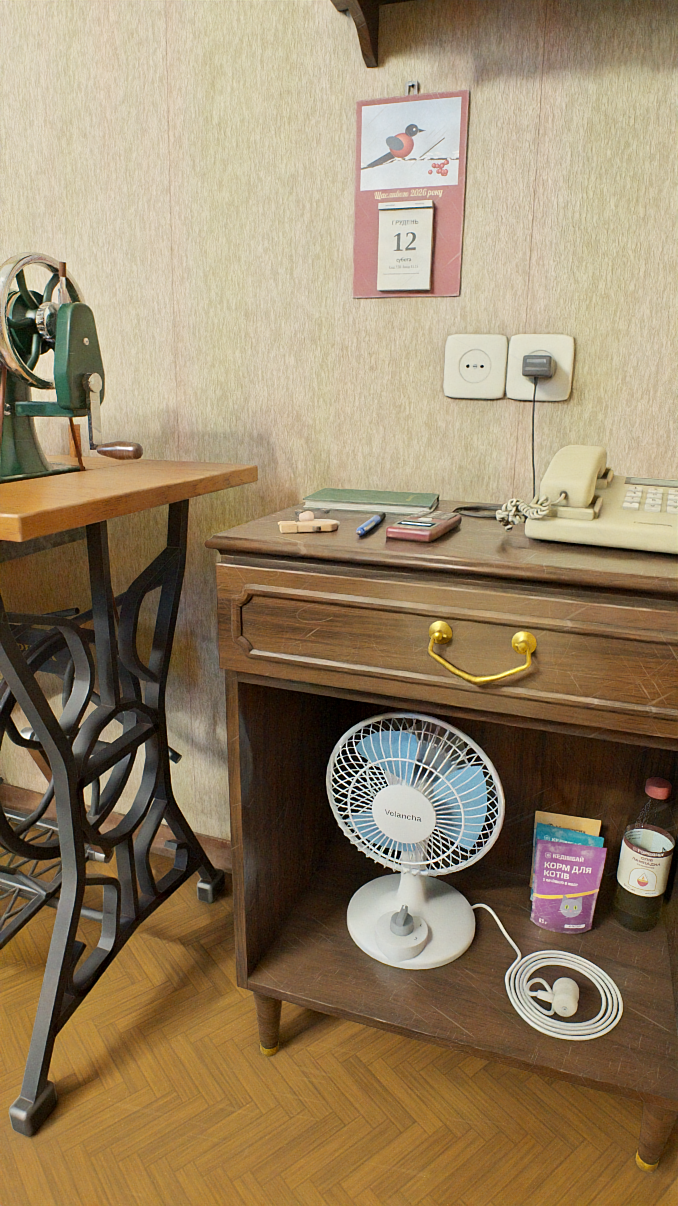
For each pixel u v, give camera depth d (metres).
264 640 0.713
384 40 0.873
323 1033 0.966
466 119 0.865
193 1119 0.838
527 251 0.887
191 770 1.290
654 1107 0.747
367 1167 0.787
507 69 0.838
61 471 0.883
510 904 1.020
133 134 1.013
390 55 0.876
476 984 0.876
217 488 0.896
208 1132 0.823
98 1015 0.982
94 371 0.798
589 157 0.836
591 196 0.847
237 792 0.800
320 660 0.695
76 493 0.704
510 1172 0.782
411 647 0.663
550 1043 0.792
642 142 0.814
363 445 1.025
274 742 0.878
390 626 0.664
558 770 1.021
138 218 1.045
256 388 1.055
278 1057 0.928
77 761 0.845
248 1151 0.802
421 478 1.010
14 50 1.037
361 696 0.715
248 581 0.701
